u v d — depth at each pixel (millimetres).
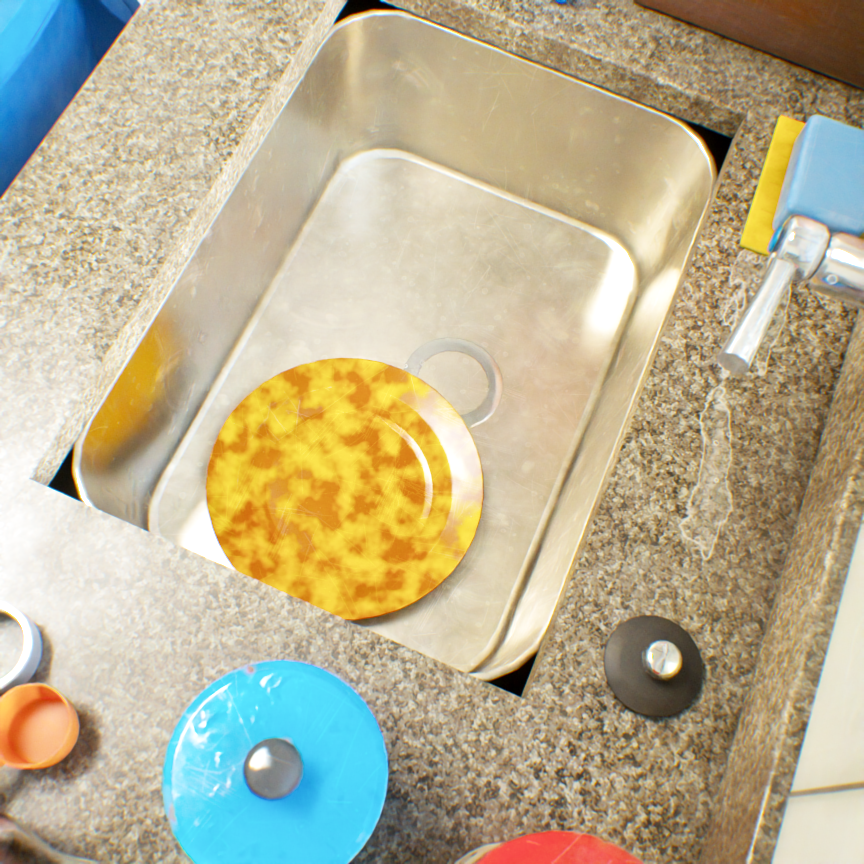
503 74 799
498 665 657
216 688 451
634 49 753
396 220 887
